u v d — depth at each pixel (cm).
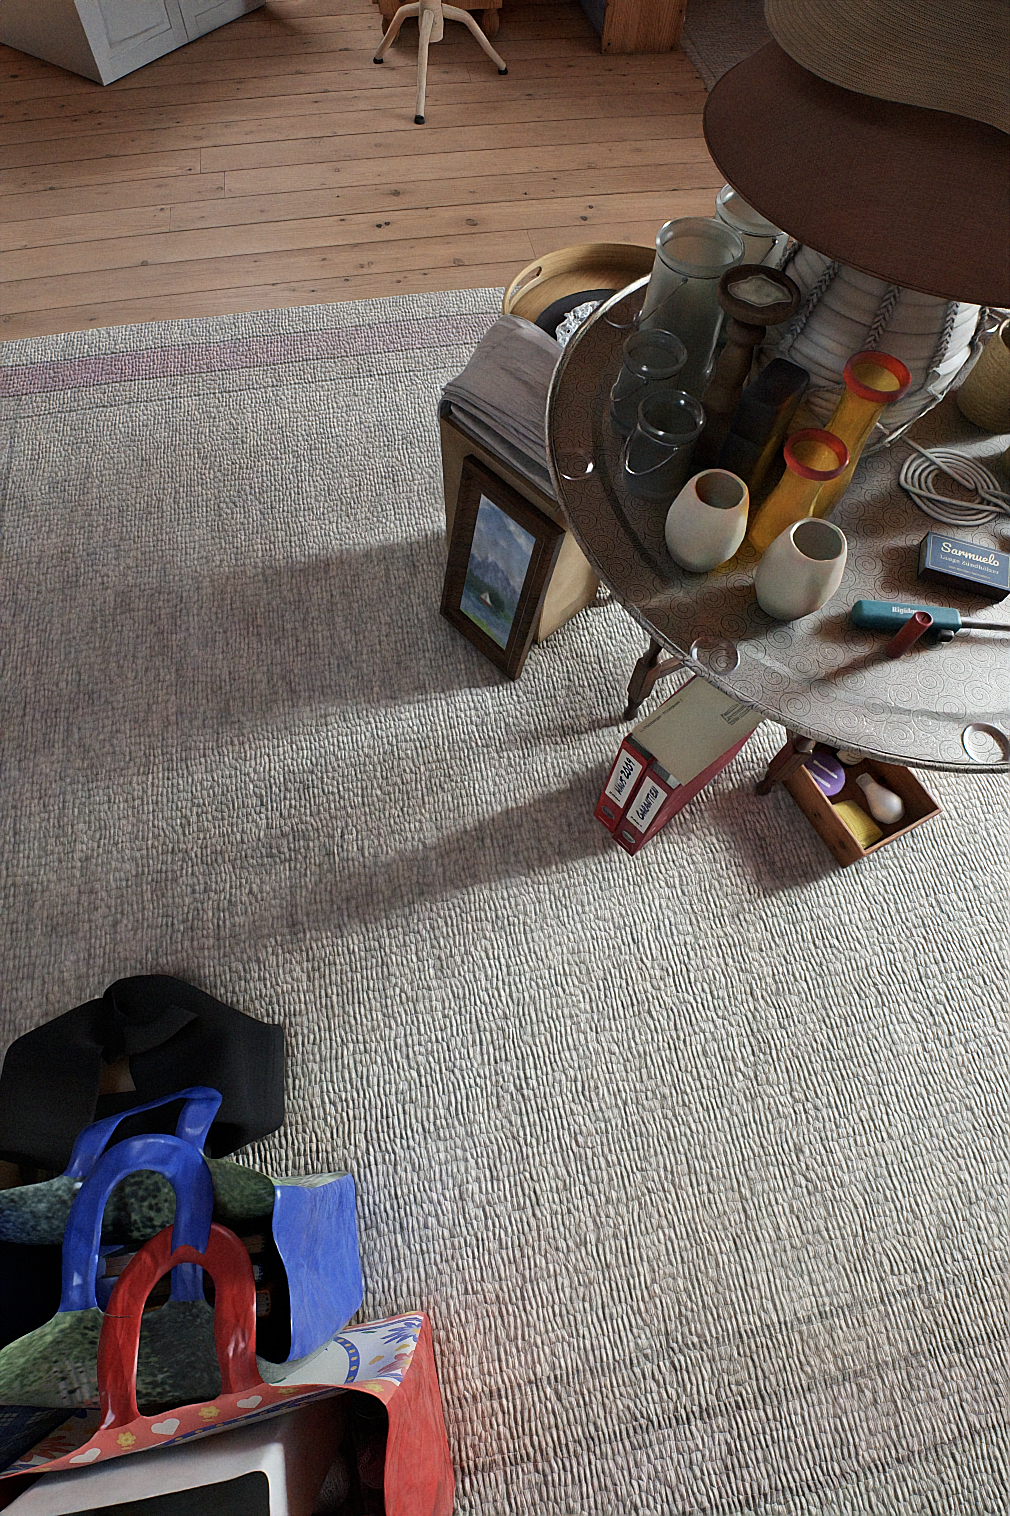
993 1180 112.4
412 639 150.1
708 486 89.5
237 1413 74.8
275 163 220.2
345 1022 120.0
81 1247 81.6
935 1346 103.3
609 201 215.6
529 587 127.6
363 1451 93.5
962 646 90.3
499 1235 108.2
